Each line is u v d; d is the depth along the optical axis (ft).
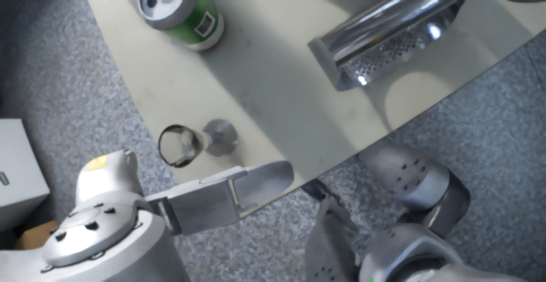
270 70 1.067
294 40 1.040
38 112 4.279
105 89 3.930
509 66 2.878
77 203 0.395
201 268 3.922
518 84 2.875
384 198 3.369
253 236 3.721
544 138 2.853
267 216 3.658
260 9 1.049
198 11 0.798
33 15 4.148
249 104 1.094
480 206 3.131
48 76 4.158
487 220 3.124
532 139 2.897
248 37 1.069
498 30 0.879
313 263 1.518
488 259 3.155
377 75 0.985
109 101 3.934
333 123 1.046
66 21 3.988
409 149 1.352
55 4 4.016
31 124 4.347
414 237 0.976
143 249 0.232
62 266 0.203
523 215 3.004
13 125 4.003
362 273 1.120
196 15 0.801
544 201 2.917
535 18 0.832
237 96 1.100
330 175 3.464
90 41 3.917
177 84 1.140
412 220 1.123
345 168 3.423
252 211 1.135
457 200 1.073
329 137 1.053
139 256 0.224
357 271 1.240
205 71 1.113
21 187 3.663
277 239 3.666
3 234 4.167
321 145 1.061
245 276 3.808
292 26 1.035
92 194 0.399
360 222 3.451
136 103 1.184
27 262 0.214
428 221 1.080
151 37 1.142
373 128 1.020
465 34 0.912
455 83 0.943
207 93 1.120
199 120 1.137
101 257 0.210
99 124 4.008
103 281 0.191
